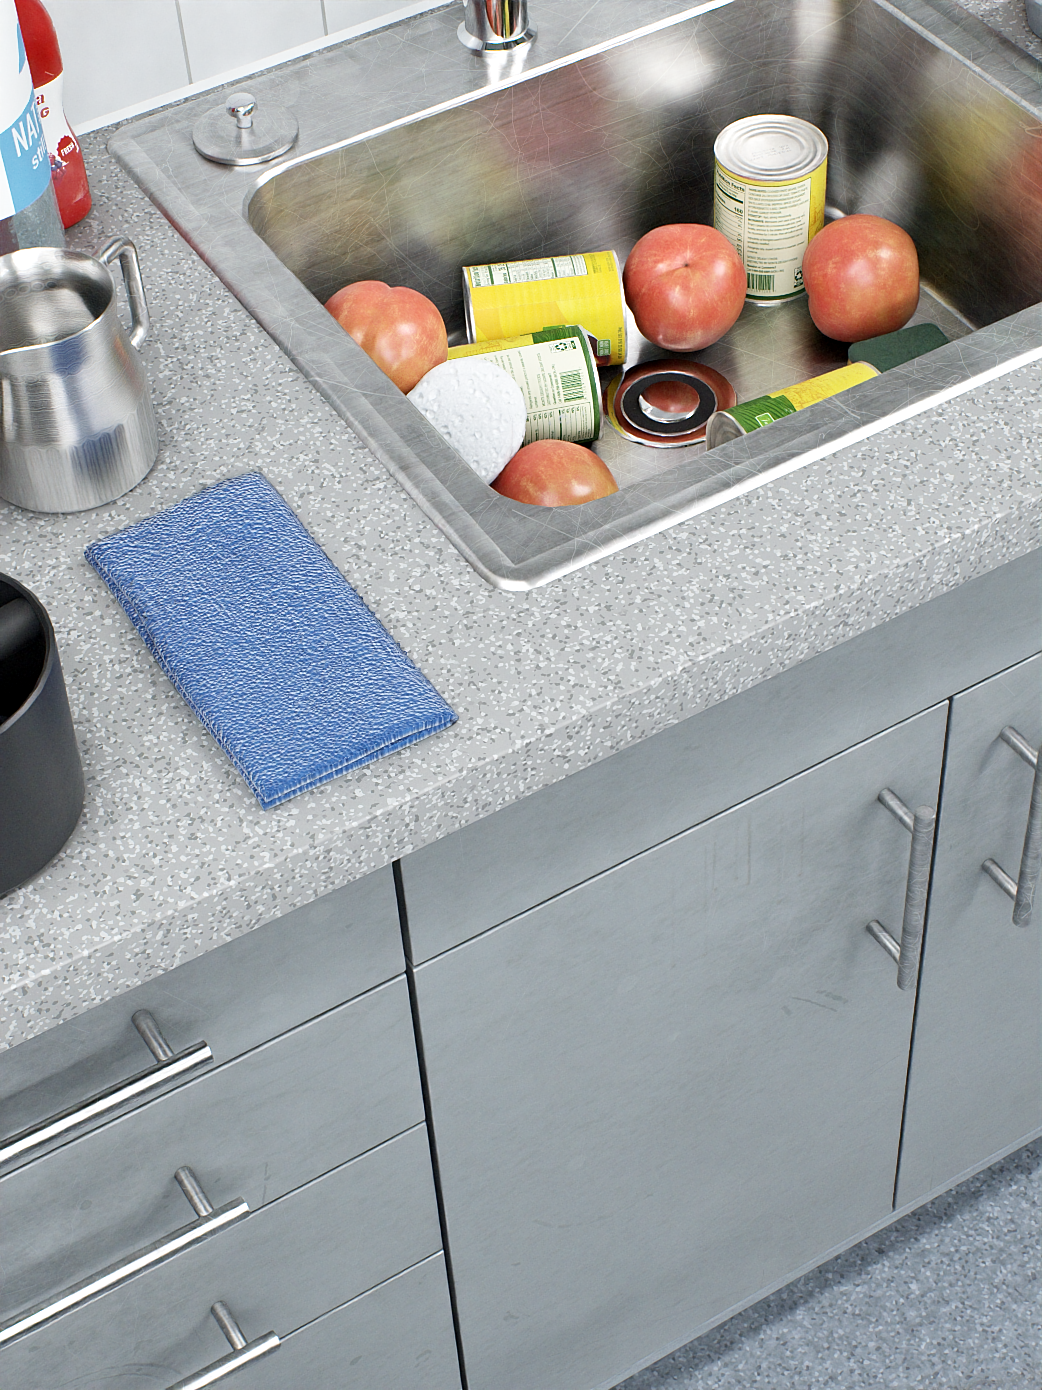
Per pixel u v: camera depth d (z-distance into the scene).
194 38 1.586
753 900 1.484
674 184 1.721
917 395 1.359
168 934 1.147
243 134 1.554
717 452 1.337
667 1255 1.718
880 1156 1.802
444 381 1.491
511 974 1.395
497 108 1.604
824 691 1.385
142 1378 1.453
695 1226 1.713
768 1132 1.684
